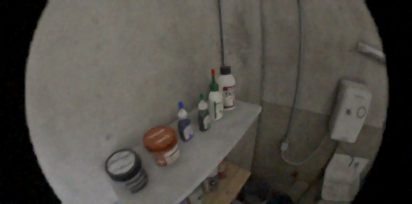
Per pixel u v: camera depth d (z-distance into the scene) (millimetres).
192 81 465
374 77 422
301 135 980
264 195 1359
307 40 738
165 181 232
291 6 714
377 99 420
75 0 145
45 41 116
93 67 224
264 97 1105
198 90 497
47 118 142
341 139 593
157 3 304
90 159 230
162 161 256
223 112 455
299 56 816
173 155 265
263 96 1108
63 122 177
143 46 308
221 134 356
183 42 403
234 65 670
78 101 206
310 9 636
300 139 995
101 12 205
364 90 437
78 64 196
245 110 452
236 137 339
